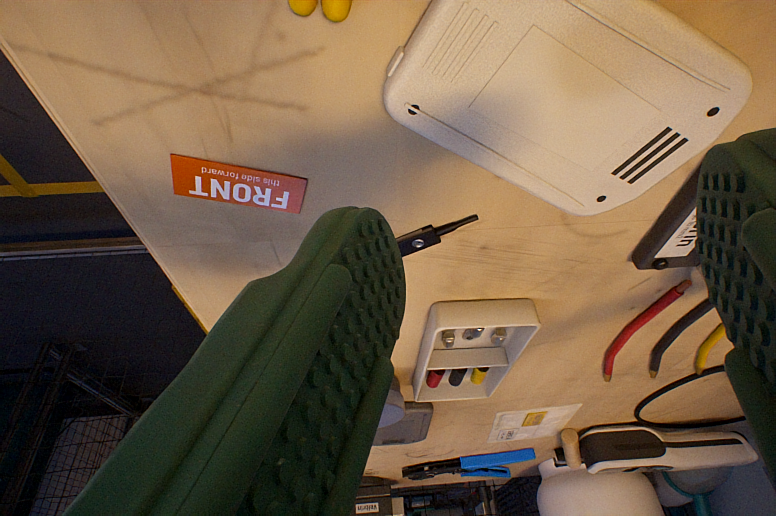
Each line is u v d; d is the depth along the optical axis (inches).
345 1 5.13
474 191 8.50
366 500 30.42
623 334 14.15
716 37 6.32
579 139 6.97
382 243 3.42
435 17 5.34
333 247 2.83
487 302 11.82
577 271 11.17
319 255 2.80
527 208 9.03
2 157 48.15
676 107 6.63
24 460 70.69
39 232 58.17
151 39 5.72
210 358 2.22
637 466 22.94
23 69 5.91
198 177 7.59
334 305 2.48
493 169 7.38
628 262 11.01
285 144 7.25
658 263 10.08
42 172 50.26
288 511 2.09
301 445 2.20
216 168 7.46
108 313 75.68
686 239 9.56
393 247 3.69
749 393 2.13
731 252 2.38
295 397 2.19
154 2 5.37
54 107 6.39
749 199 2.07
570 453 24.71
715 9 5.99
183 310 76.82
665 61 5.99
